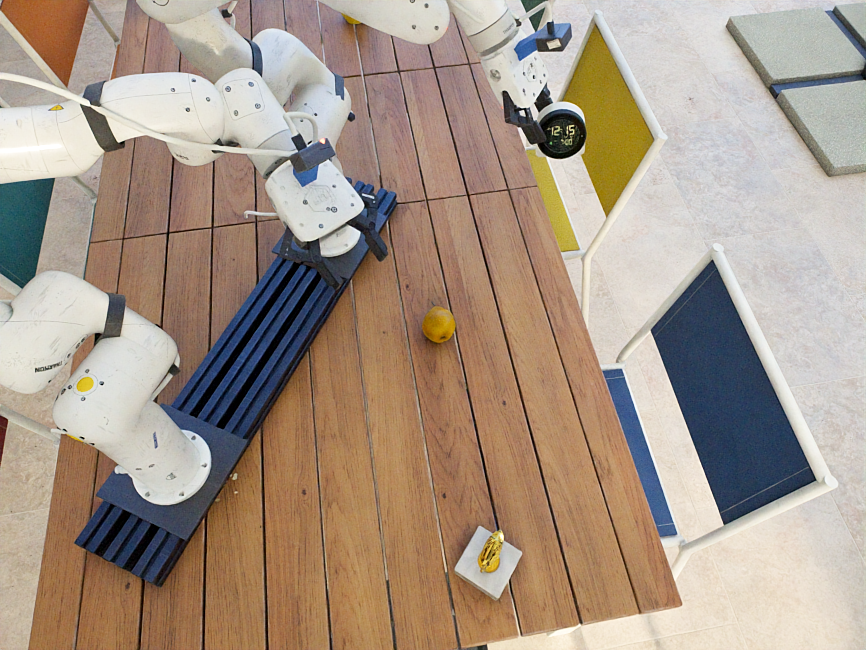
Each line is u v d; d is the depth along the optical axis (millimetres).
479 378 1197
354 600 992
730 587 1701
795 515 1802
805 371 2046
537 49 955
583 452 1120
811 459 1005
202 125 753
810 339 2110
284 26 1783
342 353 1226
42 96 2753
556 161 2547
